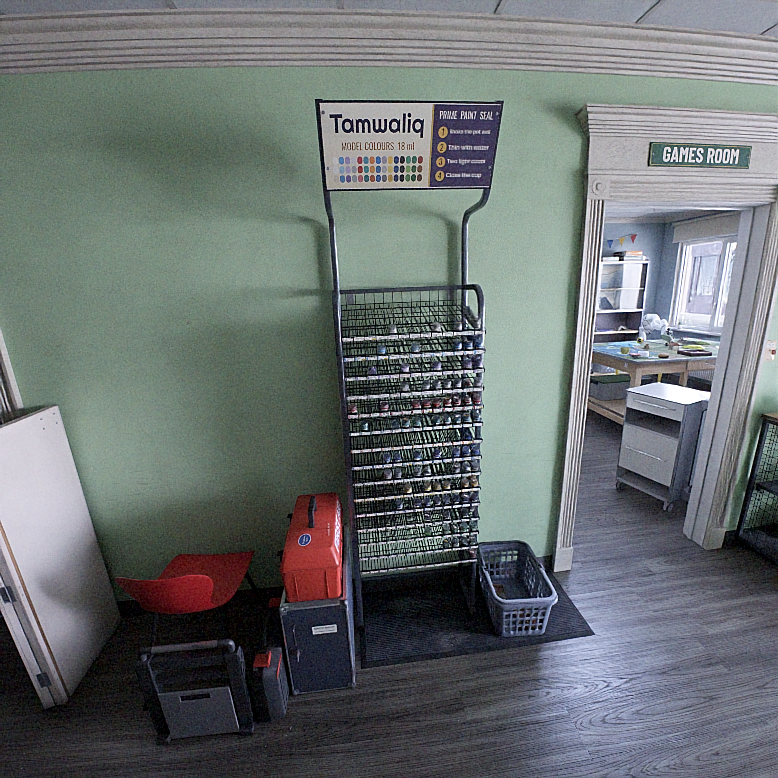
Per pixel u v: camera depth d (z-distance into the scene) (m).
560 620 1.888
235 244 1.608
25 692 1.601
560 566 2.215
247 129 1.501
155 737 1.430
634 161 1.676
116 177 1.493
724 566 2.176
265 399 1.798
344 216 1.627
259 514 1.951
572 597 2.032
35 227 1.505
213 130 1.489
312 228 1.626
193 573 1.746
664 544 2.398
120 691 1.610
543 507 2.132
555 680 1.598
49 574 1.546
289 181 1.568
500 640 1.797
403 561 2.123
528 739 1.385
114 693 1.601
